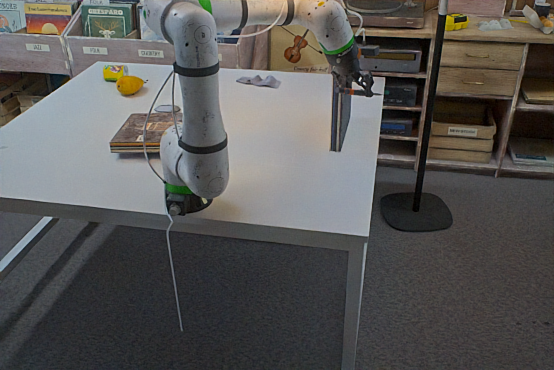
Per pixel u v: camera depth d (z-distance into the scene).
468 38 2.842
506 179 3.222
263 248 2.701
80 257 2.662
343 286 2.459
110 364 2.105
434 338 2.191
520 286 2.441
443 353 2.126
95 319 2.308
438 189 3.140
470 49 2.882
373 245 2.708
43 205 1.780
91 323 2.289
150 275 2.542
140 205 1.741
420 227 2.804
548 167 3.200
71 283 2.503
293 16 1.599
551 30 2.810
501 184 3.176
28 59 3.304
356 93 1.721
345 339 1.836
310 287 2.456
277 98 2.468
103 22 3.275
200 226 1.707
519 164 3.231
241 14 1.510
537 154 3.271
